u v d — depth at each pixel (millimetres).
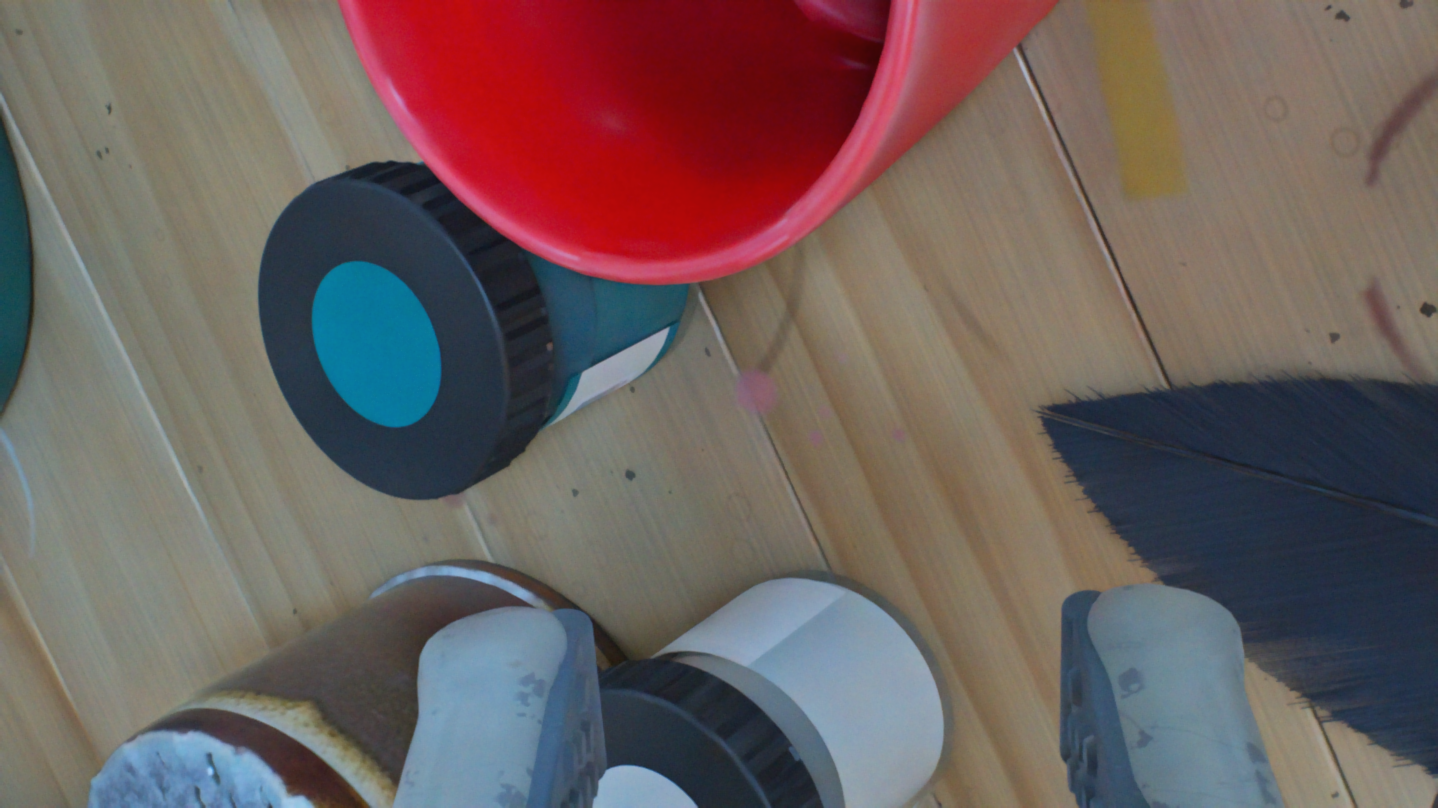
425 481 436
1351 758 420
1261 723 428
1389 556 399
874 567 468
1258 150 391
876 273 444
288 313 442
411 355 426
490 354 415
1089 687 171
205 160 543
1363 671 411
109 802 483
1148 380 418
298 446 557
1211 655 172
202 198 548
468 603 513
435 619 505
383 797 459
